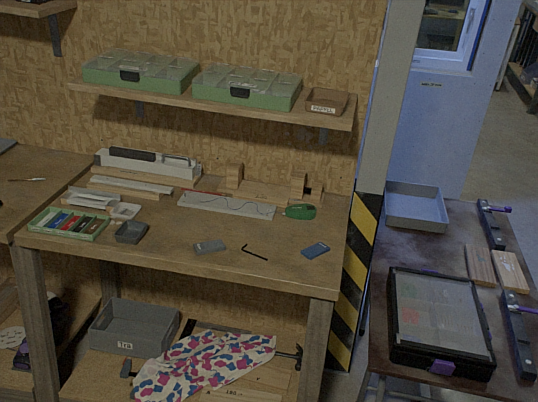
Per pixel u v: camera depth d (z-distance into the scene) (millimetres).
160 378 2074
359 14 1693
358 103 1827
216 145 2003
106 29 1870
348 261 2100
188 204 1829
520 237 3547
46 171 1975
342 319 2244
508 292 1941
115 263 2329
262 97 1597
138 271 2373
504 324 1840
